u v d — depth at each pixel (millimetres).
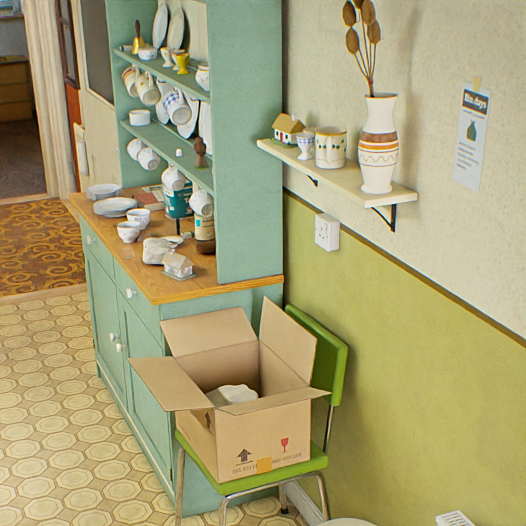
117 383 3910
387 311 2439
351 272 2593
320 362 2762
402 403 2462
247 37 2634
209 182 2957
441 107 2018
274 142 2636
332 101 2495
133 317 3337
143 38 3702
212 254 3205
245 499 3399
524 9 1704
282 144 2601
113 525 3314
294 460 2762
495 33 1796
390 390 2513
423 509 2470
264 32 2645
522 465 2000
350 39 2100
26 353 4584
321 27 2469
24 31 9292
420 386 2352
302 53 2608
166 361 2816
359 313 2597
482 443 2132
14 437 3878
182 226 3483
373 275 2472
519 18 1722
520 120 1777
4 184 7281
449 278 2124
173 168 3353
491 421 2079
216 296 2977
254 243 2938
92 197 3797
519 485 2025
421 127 2109
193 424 2794
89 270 4001
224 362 2941
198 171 3077
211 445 2668
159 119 3756
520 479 2017
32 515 3386
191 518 3333
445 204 2079
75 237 6097
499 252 1925
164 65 3257
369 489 2770
